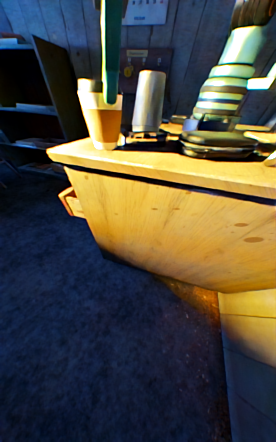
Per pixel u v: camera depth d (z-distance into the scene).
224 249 0.356
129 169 0.221
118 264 0.872
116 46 0.144
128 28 0.787
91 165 0.237
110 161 0.220
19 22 0.886
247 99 0.882
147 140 0.285
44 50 0.814
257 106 0.895
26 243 0.953
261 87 0.363
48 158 1.792
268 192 0.188
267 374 0.402
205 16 0.692
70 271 0.818
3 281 0.753
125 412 0.459
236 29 0.321
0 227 1.051
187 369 0.542
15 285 0.741
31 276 0.782
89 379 0.508
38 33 0.902
